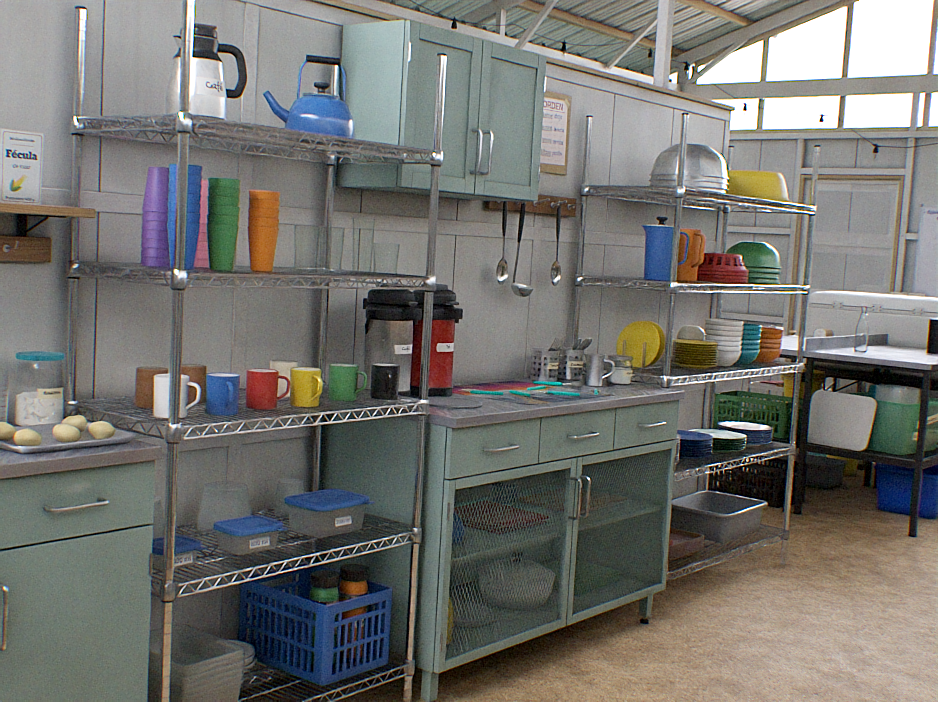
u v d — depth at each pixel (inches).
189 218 110.25
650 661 159.92
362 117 140.98
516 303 175.49
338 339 148.03
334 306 146.91
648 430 167.14
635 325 184.52
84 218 118.98
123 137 120.49
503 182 152.53
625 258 197.25
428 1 357.95
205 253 121.10
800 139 411.56
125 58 120.70
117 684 105.56
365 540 128.82
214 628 137.42
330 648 127.84
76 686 102.31
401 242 155.04
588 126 182.39
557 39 408.46
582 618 158.86
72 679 101.93
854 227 403.67
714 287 201.88
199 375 121.59
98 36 118.10
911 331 290.57
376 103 139.49
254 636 142.32
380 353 142.10
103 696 104.55
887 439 252.69
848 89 400.21
